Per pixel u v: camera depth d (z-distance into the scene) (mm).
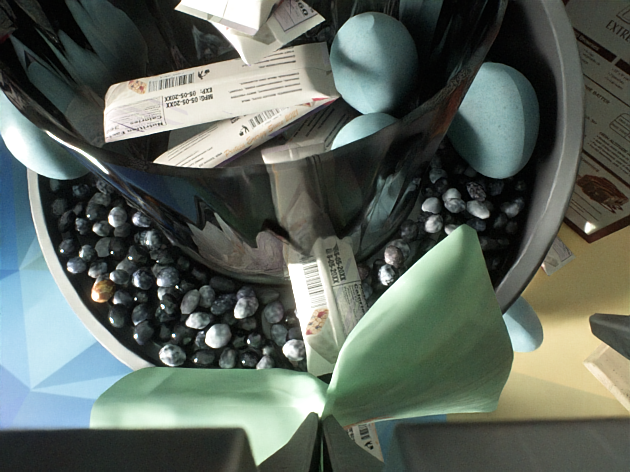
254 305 245
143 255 259
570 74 206
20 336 428
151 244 260
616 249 448
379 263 258
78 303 254
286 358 248
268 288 264
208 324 249
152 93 228
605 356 391
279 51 230
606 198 391
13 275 453
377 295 247
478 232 270
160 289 255
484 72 236
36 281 450
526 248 201
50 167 249
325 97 220
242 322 244
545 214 200
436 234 276
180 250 265
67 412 399
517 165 241
